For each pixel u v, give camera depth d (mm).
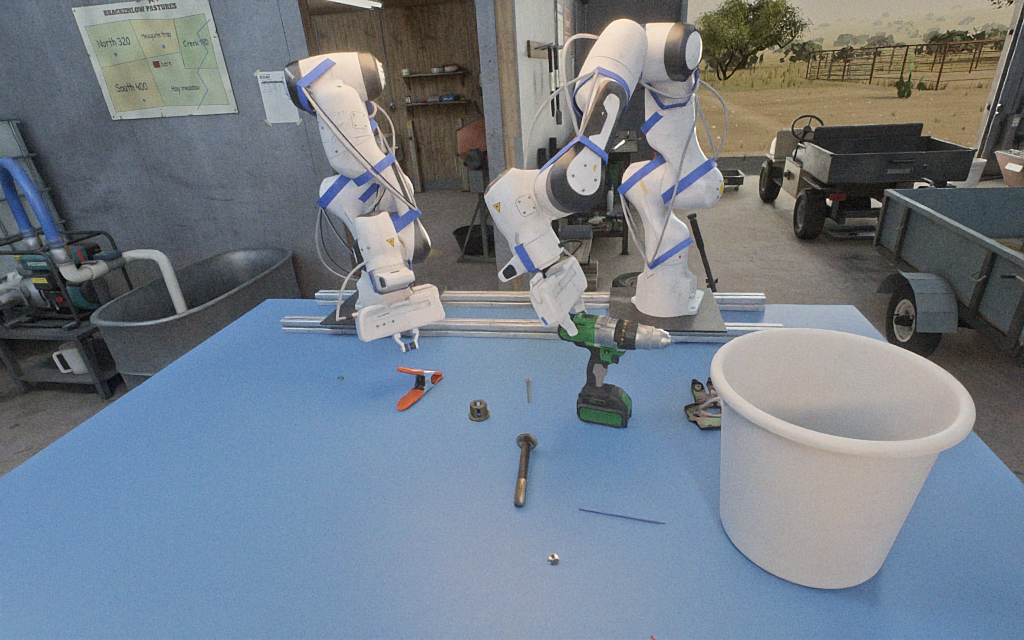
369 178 1203
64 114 3528
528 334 1472
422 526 887
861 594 729
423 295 1244
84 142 3593
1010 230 3389
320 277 3719
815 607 716
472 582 784
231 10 3042
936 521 832
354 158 1173
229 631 737
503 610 740
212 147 3437
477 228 5383
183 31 3135
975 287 2512
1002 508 847
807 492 657
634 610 728
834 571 708
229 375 1394
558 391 1229
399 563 822
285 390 1308
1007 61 6242
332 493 971
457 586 779
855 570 708
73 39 3290
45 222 2559
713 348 1366
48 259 2812
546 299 954
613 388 1095
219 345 1560
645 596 746
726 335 1384
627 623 712
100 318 2698
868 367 795
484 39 2868
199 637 731
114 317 2825
